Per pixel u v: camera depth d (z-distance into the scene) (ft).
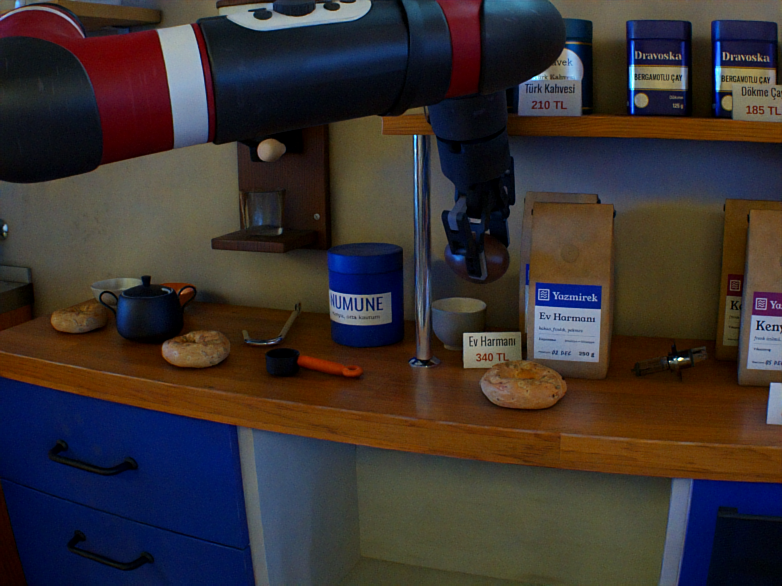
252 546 3.154
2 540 4.307
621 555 3.687
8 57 1.587
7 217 4.669
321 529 3.665
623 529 3.663
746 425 2.495
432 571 3.986
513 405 2.723
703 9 3.247
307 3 1.840
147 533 3.255
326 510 3.717
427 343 3.199
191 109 1.731
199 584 3.212
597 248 2.948
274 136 3.622
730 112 2.907
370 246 3.622
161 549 3.246
